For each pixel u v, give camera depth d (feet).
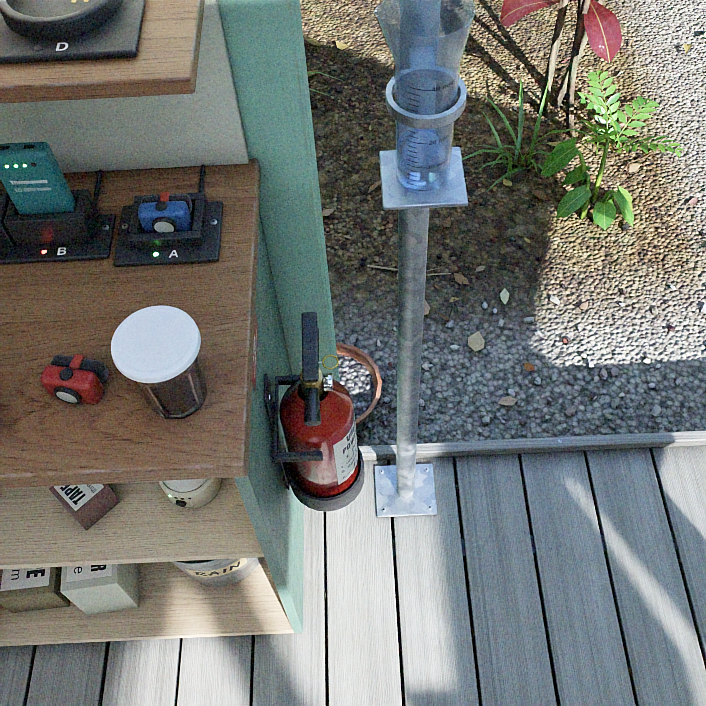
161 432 2.910
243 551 4.022
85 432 2.922
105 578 4.792
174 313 2.752
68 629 5.130
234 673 5.288
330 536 5.758
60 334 3.159
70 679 5.311
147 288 3.264
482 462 6.019
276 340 4.385
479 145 8.523
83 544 4.075
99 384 2.945
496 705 5.122
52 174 3.109
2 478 2.852
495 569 5.585
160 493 4.207
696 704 5.082
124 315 3.196
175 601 5.197
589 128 8.177
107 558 4.031
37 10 2.599
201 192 3.504
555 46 8.259
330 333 4.818
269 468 3.829
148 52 2.507
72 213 3.263
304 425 3.815
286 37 3.129
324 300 4.530
